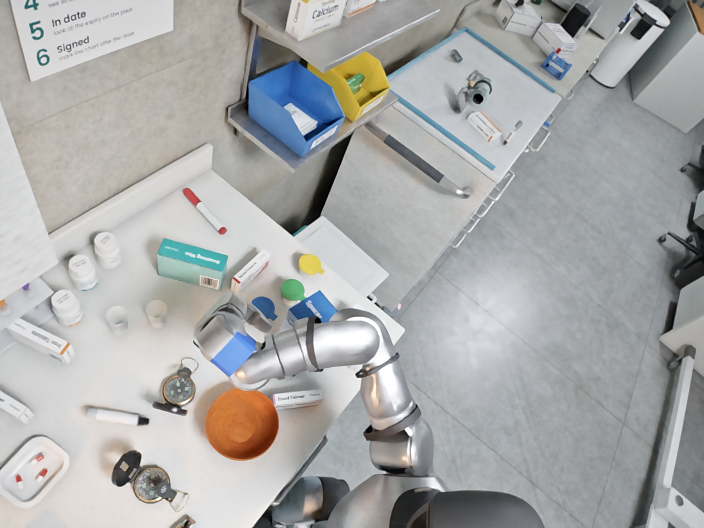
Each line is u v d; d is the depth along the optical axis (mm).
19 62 550
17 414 660
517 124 1307
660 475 1971
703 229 3288
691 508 1803
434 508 437
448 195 1420
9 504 635
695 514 1793
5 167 270
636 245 3020
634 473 2077
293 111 1030
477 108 1437
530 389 2142
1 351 731
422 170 1309
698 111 4078
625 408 2262
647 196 3402
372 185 1572
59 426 708
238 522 719
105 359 783
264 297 898
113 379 771
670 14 5251
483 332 2231
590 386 2264
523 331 2313
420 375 2001
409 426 619
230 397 783
